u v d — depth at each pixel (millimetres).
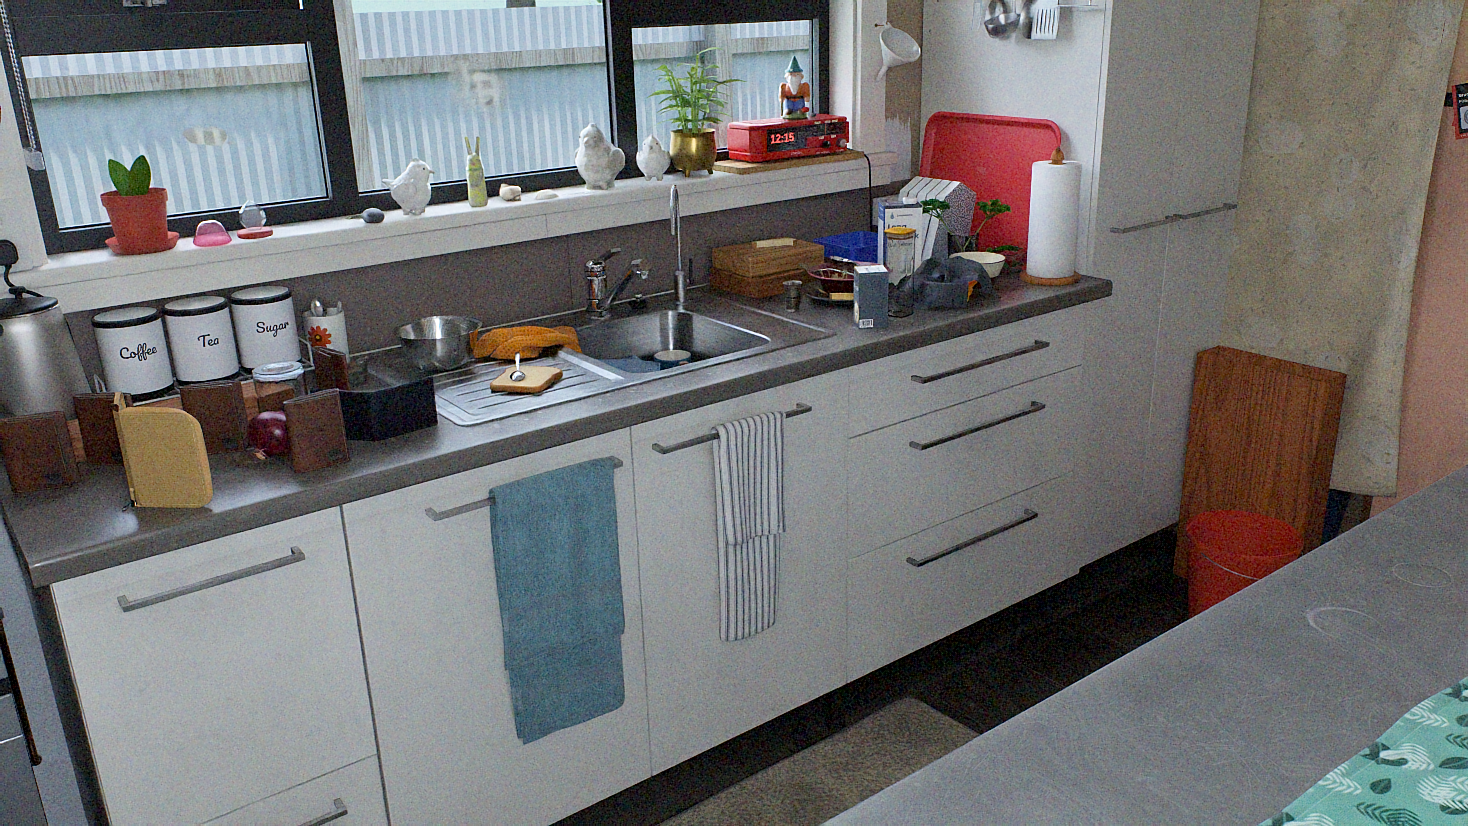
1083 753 1084
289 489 1668
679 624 2195
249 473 1730
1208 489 3173
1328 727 1111
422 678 1886
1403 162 2741
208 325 2013
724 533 2141
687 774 2530
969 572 2700
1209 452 3145
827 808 2402
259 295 2076
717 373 2125
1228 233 3075
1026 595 2864
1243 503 3098
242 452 1813
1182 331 3061
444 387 2104
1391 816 990
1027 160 2812
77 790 2203
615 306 2592
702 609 2220
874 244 2800
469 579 1892
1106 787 1037
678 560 2153
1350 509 3696
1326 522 3360
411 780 1923
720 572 2198
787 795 2445
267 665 1720
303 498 1663
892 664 2920
